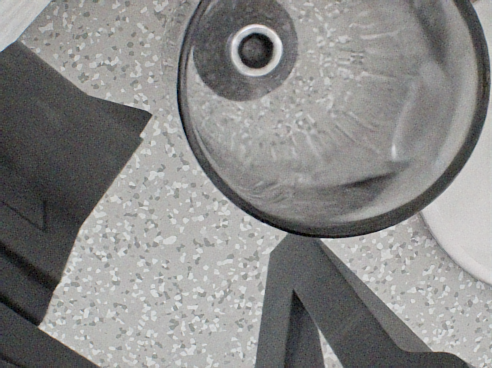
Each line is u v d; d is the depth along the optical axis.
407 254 0.368
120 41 0.319
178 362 0.356
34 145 0.076
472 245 0.362
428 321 0.378
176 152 0.335
